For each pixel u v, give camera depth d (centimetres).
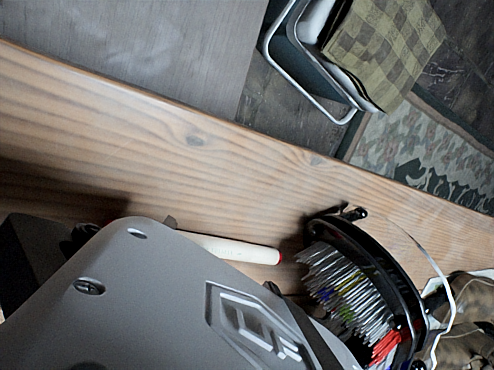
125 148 18.9
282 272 31.2
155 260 8.2
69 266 6.2
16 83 15.2
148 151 19.7
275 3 82.9
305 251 28.0
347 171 30.1
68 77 16.1
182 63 47.4
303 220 29.7
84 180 18.5
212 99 52.0
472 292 51.9
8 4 36.1
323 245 28.6
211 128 21.2
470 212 48.8
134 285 6.5
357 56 71.9
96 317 5.0
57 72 15.8
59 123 16.7
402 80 81.7
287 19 75.9
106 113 17.7
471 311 52.0
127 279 6.6
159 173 20.6
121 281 6.4
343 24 65.9
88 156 18.1
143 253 8.2
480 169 216.9
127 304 5.8
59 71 15.8
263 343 7.5
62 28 38.6
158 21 43.5
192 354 5.5
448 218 45.6
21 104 15.6
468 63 163.3
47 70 15.5
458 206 45.8
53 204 18.1
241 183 24.3
